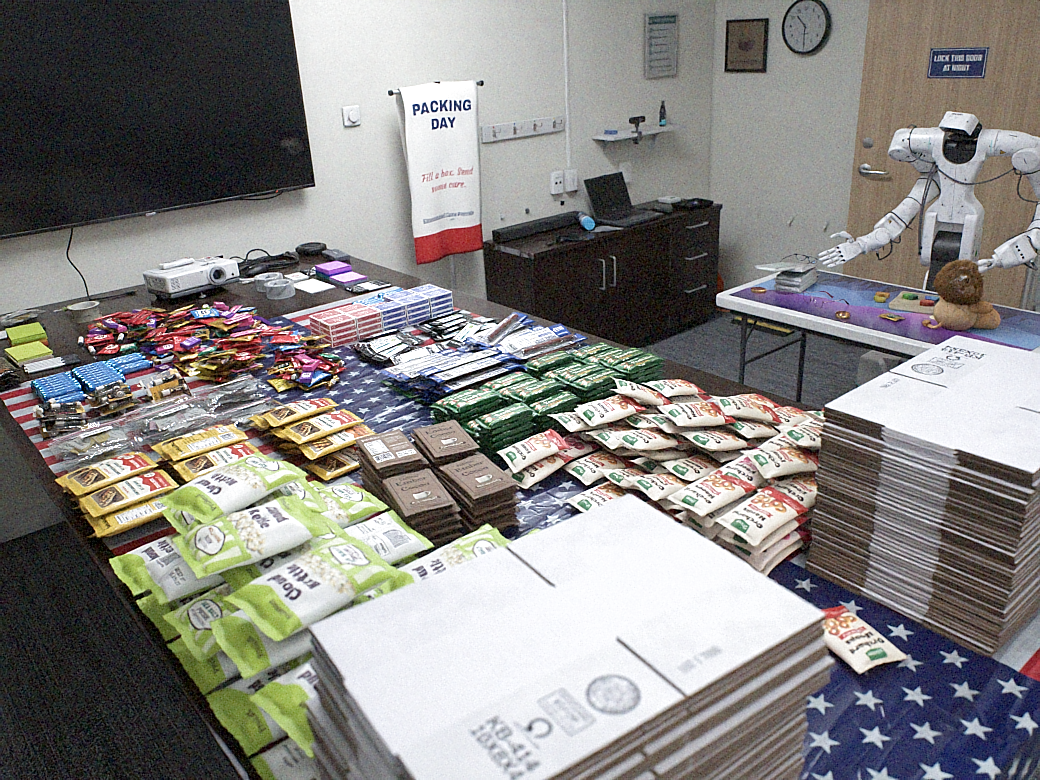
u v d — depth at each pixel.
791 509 1.483
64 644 2.843
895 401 1.391
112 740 2.442
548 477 1.852
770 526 1.454
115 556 1.653
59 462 2.036
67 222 3.222
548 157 4.741
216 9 3.354
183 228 3.578
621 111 5.000
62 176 3.169
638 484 1.642
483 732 0.778
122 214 3.338
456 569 1.012
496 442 1.910
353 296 3.182
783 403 2.138
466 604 0.950
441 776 0.735
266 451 2.035
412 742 0.771
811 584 1.464
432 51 4.100
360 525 1.527
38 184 3.127
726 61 5.285
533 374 2.201
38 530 3.521
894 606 1.382
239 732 1.182
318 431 1.946
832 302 3.393
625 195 5.020
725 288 5.830
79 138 3.171
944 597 1.313
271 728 1.172
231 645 1.201
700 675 0.831
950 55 4.146
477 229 4.333
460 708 0.806
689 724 0.821
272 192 3.699
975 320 3.014
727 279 5.800
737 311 3.545
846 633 1.307
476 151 4.201
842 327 3.145
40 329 2.866
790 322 3.311
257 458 1.576
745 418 1.933
